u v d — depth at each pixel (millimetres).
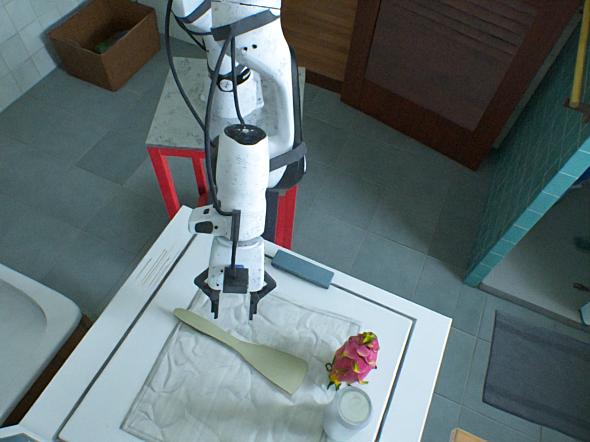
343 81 2544
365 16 2175
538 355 1862
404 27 2094
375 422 823
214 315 834
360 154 2442
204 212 754
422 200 2289
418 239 2155
